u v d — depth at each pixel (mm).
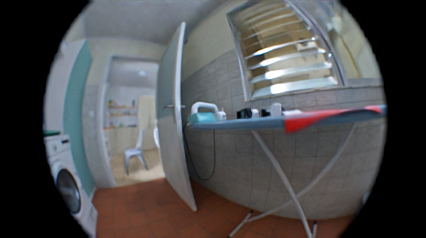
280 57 2607
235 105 756
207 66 967
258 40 3292
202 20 1002
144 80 2663
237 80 728
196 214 616
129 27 657
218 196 894
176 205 717
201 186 1114
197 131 1128
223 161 864
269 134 576
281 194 468
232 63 746
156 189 944
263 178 589
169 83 840
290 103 470
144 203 623
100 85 670
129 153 1236
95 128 631
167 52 1018
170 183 1092
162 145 1134
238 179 746
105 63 670
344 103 201
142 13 538
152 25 850
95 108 638
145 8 478
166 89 913
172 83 774
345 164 161
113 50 718
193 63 1163
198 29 1096
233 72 747
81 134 406
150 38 1118
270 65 2938
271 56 2845
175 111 674
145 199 693
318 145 339
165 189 982
